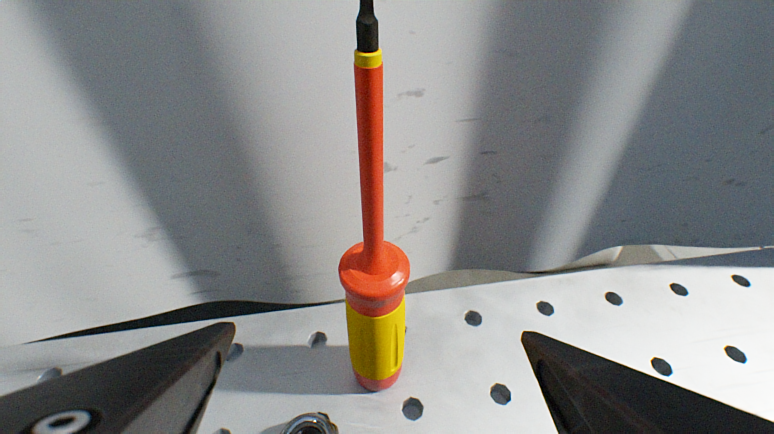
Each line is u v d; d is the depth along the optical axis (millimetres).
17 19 141
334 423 209
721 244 307
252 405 215
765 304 270
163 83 160
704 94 221
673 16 175
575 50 179
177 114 170
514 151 218
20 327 233
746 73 215
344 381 226
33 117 163
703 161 256
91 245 211
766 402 220
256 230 217
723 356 240
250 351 239
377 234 148
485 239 268
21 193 182
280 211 208
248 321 255
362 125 116
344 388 223
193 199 204
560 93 193
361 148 123
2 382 223
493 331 252
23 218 191
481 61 182
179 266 239
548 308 272
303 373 229
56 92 160
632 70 189
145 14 142
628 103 202
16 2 138
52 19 143
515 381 227
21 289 217
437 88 186
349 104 176
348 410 214
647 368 234
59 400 54
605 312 263
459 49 176
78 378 61
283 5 143
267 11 143
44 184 183
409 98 185
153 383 61
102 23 145
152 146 182
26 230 195
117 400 55
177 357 71
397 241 248
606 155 225
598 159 225
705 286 281
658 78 199
